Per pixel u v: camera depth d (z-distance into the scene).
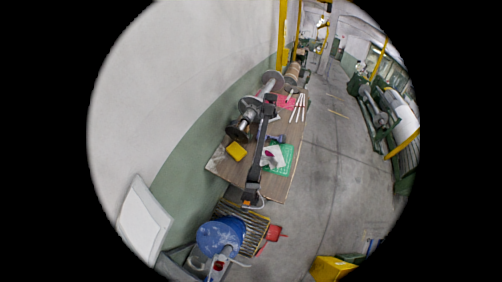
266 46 1.141
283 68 2.703
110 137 0.167
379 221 0.777
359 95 2.687
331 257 0.692
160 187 0.441
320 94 2.956
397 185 0.896
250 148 0.945
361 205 1.130
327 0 0.698
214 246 0.573
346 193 1.336
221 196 1.425
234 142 0.955
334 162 1.702
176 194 0.576
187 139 0.588
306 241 1.006
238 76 0.871
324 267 0.515
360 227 0.889
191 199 0.754
